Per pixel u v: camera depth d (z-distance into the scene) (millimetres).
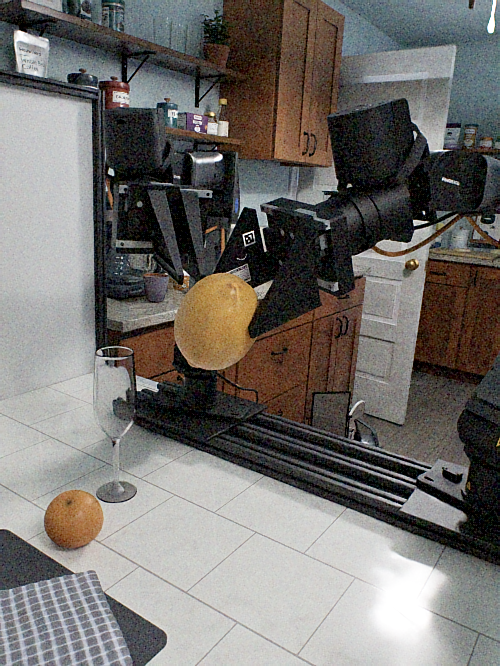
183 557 666
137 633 544
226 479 850
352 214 489
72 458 884
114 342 1563
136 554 666
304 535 723
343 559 680
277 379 2371
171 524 729
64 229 1138
